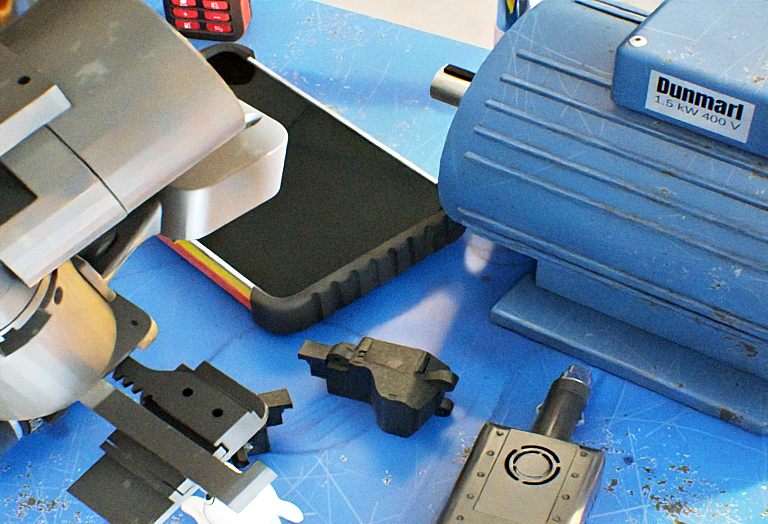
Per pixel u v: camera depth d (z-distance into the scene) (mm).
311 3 1091
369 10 2246
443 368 826
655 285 790
